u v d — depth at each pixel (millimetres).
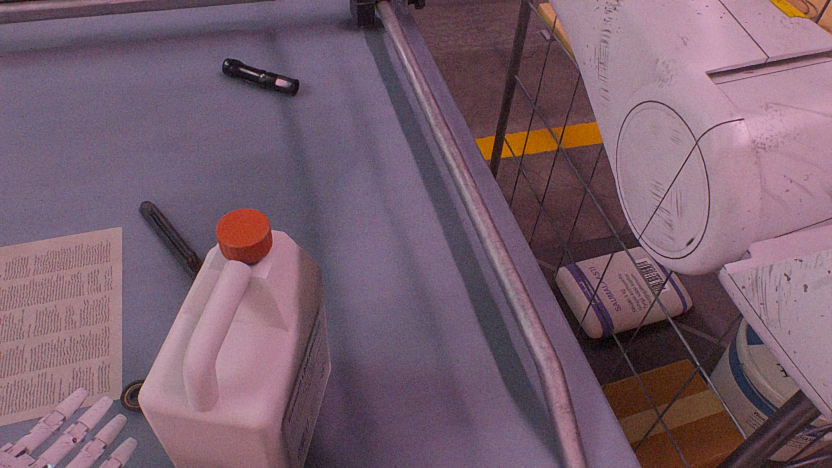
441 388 672
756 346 1275
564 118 2440
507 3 3012
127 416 635
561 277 1594
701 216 252
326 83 1025
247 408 448
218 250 496
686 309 1569
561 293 1629
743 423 1327
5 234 783
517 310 680
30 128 916
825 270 207
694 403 1262
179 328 489
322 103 989
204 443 480
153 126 933
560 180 2205
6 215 804
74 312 712
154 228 795
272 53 1074
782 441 723
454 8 2957
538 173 2223
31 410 633
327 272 768
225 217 484
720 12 275
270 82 989
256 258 481
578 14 328
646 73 276
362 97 1004
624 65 292
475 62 2666
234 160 892
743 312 249
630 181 300
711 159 239
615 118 307
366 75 1045
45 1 967
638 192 295
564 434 618
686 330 1572
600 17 309
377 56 1083
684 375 1304
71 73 1009
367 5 1094
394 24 1047
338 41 1109
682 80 256
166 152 897
